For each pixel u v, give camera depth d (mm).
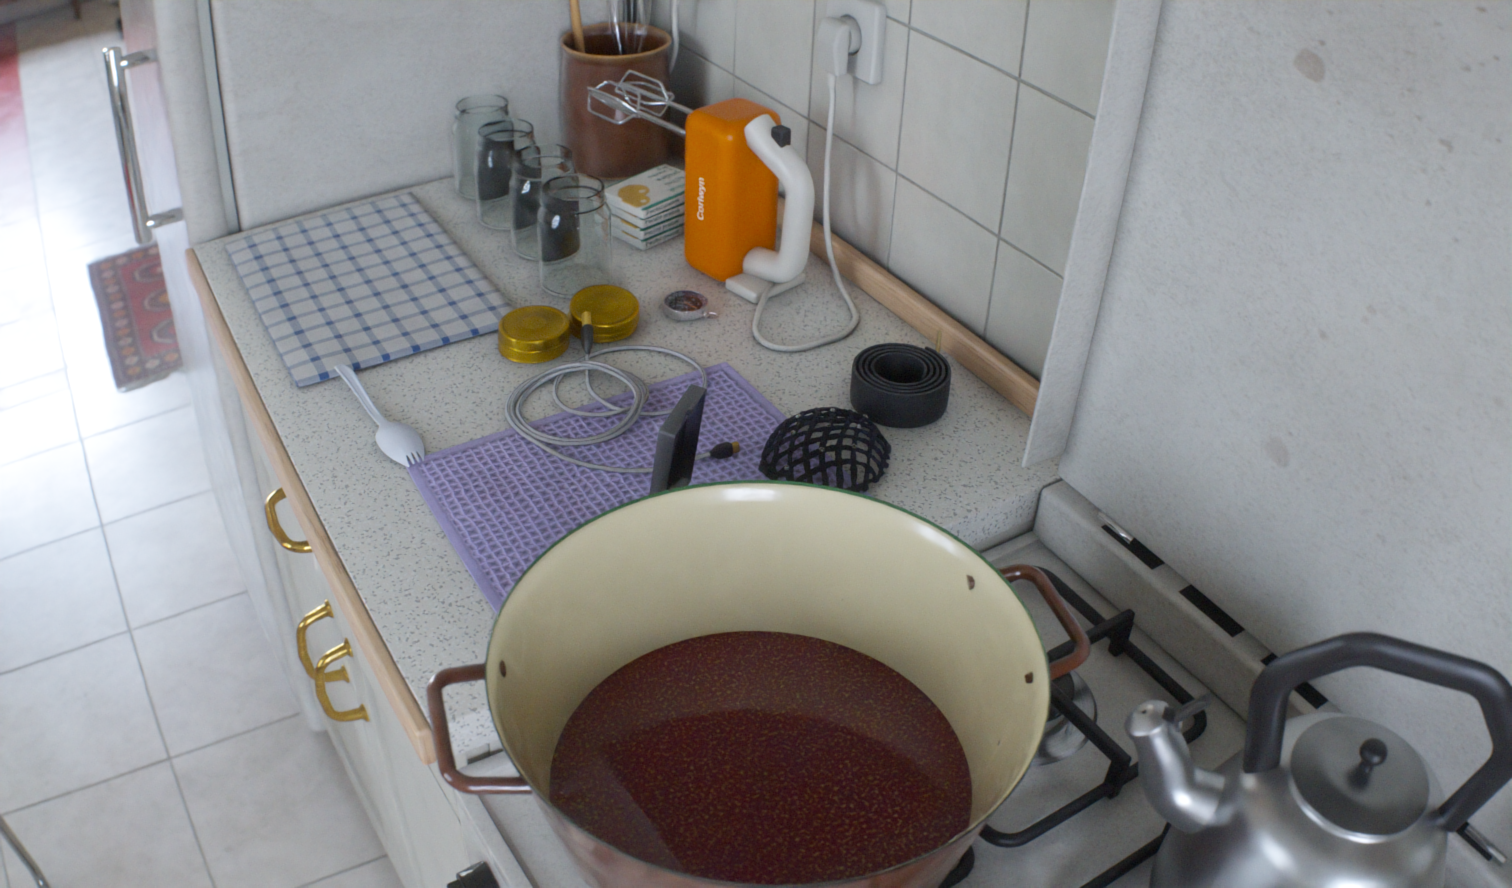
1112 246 938
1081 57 977
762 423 1116
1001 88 1071
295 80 1342
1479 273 672
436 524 998
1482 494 705
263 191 1391
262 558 1660
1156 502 965
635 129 1466
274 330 1214
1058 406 1005
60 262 3204
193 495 2425
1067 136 1021
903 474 1069
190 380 1933
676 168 1538
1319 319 790
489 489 1032
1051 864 813
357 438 1085
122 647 2075
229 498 1842
